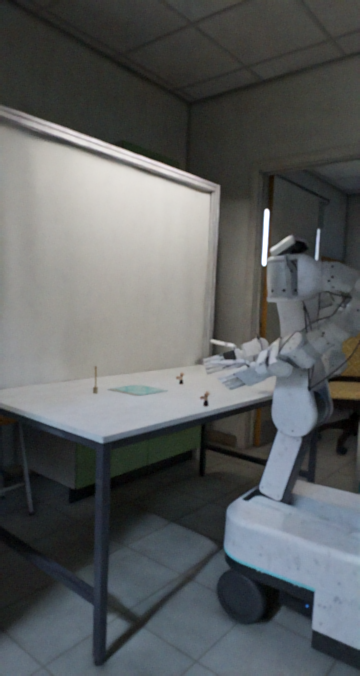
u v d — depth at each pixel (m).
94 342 2.271
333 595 1.407
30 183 1.933
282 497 1.714
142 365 2.542
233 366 2.115
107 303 2.319
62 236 2.083
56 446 2.542
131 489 2.748
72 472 2.463
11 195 1.874
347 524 1.689
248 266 3.489
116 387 2.058
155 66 3.198
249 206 3.473
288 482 1.697
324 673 1.413
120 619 1.615
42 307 2.034
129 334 2.451
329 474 3.132
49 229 2.028
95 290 2.249
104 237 2.265
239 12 2.562
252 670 1.413
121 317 2.401
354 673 1.418
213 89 3.510
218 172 3.633
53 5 2.562
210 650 1.488
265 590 1.818
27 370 2.008
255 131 3.411
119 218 2.327
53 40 2.773
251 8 2.523
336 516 1.710
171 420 1.539
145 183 2.442
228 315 3.636
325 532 1.518
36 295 2.006
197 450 3.308
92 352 2.267
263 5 2.493
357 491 2.503
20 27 2.605
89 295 2.222
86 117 3.011
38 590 1.754
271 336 3.669
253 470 3.154
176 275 2.696
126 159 2.265
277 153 3.309
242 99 3.467
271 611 1.693
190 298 2.816
